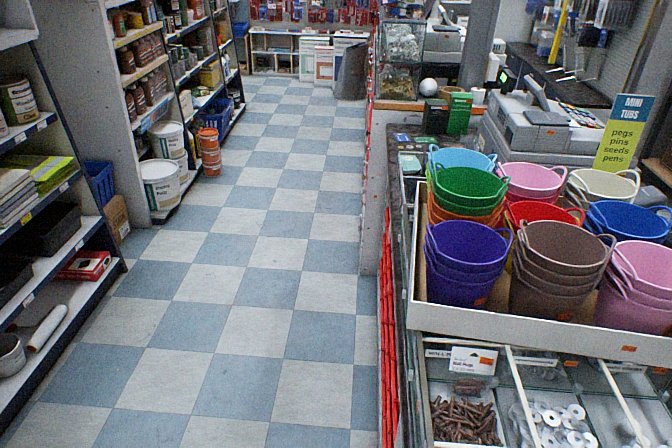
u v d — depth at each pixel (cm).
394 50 185.8
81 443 162.4
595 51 379.9
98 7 211.1
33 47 181.9
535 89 145.1
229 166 350.3
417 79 213.7
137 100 255.1
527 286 74.0
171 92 296.0
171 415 172.6
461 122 183.5
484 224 84.7
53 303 206.8
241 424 170.2
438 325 77.3
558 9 408.2
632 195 91.2
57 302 207.4
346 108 469.0
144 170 277.4
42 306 205.0
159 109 279.0
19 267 183.5
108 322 211.5
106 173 245.3
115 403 176.2
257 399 179.3
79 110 239.3
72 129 245.5
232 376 188.1
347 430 169.3
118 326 209.6
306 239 271.5
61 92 234.8
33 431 165.8
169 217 287.8
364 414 175.0
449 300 77.0
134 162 253.4
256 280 239.1
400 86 197.5
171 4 305.0
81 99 235.9
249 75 561.5
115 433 165.9
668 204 318.5
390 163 162.1
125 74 246.1
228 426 169.4
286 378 188.0
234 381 186.1
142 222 275.0
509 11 520.5
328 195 316.6
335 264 252.2
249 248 262.5
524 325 73.9
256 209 298.6
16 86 175.5
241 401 178.4
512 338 75.8
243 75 560.8
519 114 143.2
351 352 200.4
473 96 192.4
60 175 196.2
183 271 243.7
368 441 165.9
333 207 303.2
